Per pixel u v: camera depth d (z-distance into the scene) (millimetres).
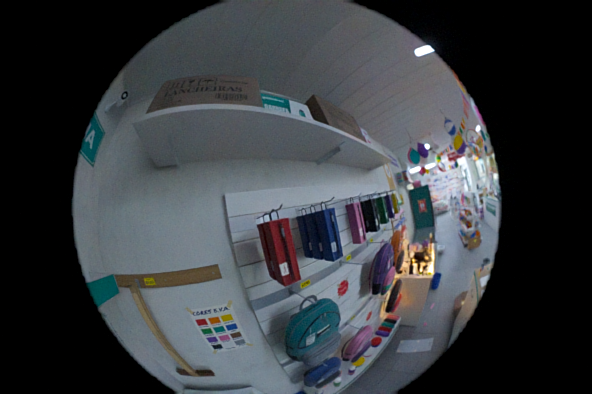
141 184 333
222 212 512
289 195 658
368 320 842
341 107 1021
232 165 568
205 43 195
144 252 302
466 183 2122
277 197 624
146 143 234
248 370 326
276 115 367
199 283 401
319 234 498
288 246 372
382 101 851
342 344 640
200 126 307
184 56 208
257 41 305
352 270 795
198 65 333
